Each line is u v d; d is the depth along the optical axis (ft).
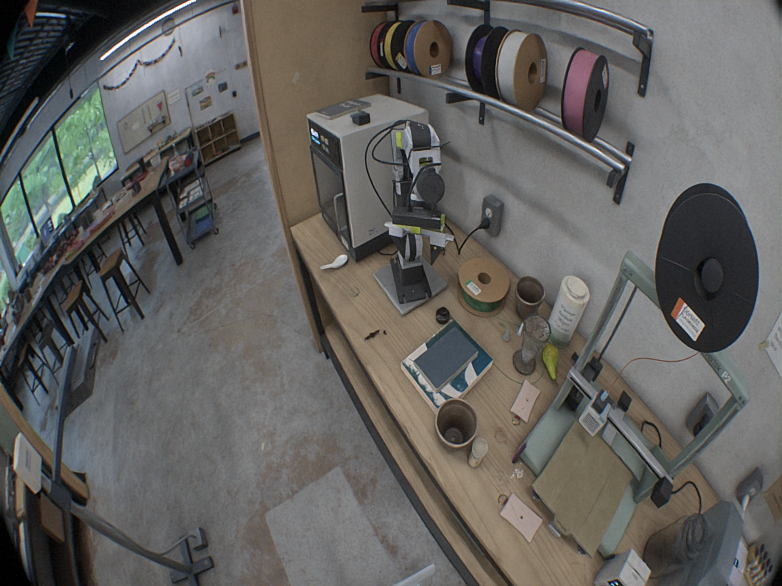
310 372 6.340
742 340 1.072
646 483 1.516
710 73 0.834
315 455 5.113
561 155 2.545
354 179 3.308
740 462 0.965
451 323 3.139
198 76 13.467
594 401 1.645
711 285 0.689
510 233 3.591
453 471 2.229
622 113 1.782
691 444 1.087
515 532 1.830
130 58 9.132
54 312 4.861
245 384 6.077
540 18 2.054
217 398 5.778
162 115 12.670
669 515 1.448
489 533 1.859
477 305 3.298
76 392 1.910
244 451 5.035
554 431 2.178
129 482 3.879
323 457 5.095
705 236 0.698
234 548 3.715
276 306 7.672
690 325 0.855
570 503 1.632
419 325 3.262
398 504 4.533
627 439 1.539
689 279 0.825
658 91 1.378
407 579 1.679
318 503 4.509
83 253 5.630
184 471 4.498
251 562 3.613
